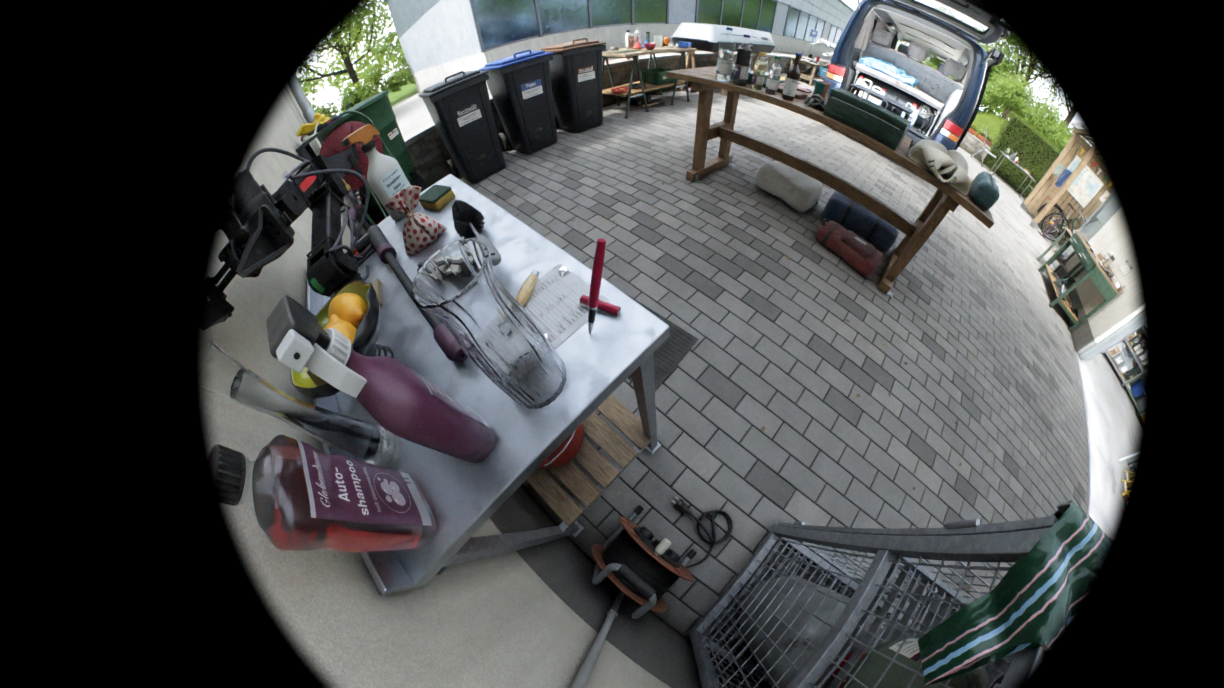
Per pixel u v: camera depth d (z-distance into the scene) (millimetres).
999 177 4417
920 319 1480
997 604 130
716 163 2016
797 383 1249
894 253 1650
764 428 1149
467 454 266
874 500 1008
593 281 326
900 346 1373
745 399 1207
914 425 1163
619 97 2964
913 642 253
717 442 1122
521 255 457
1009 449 1084
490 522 572
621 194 1858
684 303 1422
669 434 1130
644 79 2721
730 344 1325
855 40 1865
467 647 219
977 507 951
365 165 901
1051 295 1954
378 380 163
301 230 440
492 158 1955
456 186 591
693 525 975
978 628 128
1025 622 88
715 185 1960
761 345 1330
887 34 1733
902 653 238
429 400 201
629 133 2425
